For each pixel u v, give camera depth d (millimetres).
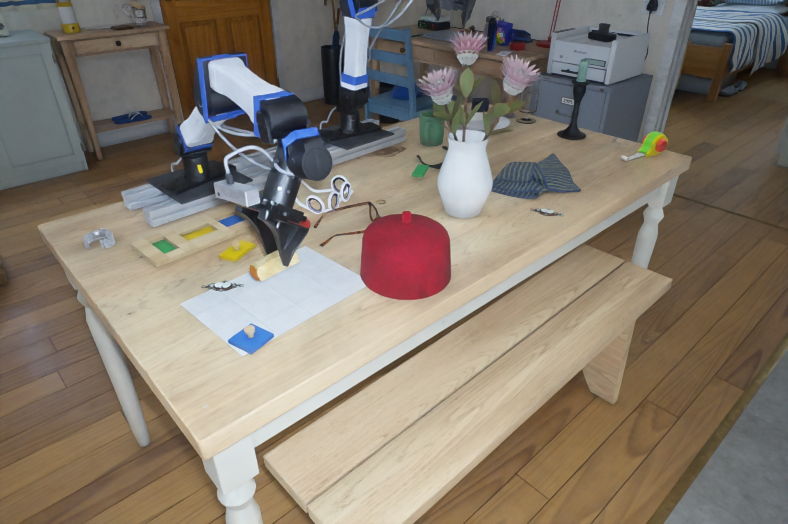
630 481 1549
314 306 995
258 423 795
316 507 989
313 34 4759
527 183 1409
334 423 1157
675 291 2360
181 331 935
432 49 3380
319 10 4708
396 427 1147
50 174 3435
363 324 950
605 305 1518
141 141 4040
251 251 1166
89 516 1459
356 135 1673
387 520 967
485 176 1239
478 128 1864
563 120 2994
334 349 894
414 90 3109
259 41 4462
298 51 4725
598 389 1819
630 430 1707
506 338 1396
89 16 3582
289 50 4663
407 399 1216
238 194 847
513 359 1328
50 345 2060
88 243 1193
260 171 1445
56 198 3186
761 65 5282
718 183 3360
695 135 4139
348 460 1076
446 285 1049
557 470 1581
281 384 825
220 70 986
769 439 1676
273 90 926
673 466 1592
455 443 1111
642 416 1756
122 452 1638
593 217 1321
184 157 1329
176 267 1111
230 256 1131
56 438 1683
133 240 1208
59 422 1738
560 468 1587
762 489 1527
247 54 4428
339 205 1360
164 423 1734
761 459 1613
